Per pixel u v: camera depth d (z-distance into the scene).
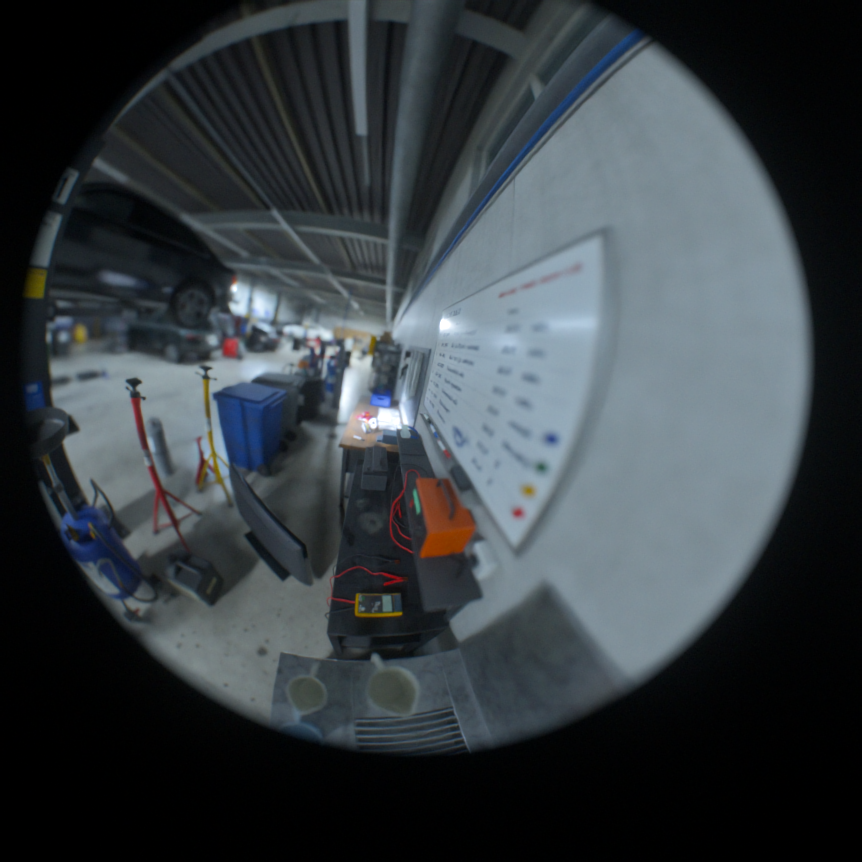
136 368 1.844
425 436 1.248
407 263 6.255
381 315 19.478
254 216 3.165
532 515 0.293
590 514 0.189
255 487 1.351
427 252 3.726
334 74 0.643
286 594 0.552
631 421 0.181
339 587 0.416
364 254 5.990
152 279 0.792
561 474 0.267
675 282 0.122
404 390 2.219
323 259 6.648
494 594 0.270
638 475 0.143
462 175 1.514
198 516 0.711
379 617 0.327
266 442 1.626
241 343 5.539
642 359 0.180
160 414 1.403
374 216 3.739
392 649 0.371
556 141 0.308
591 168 0.228
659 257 0.141
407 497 0.713
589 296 0.280
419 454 1.098
